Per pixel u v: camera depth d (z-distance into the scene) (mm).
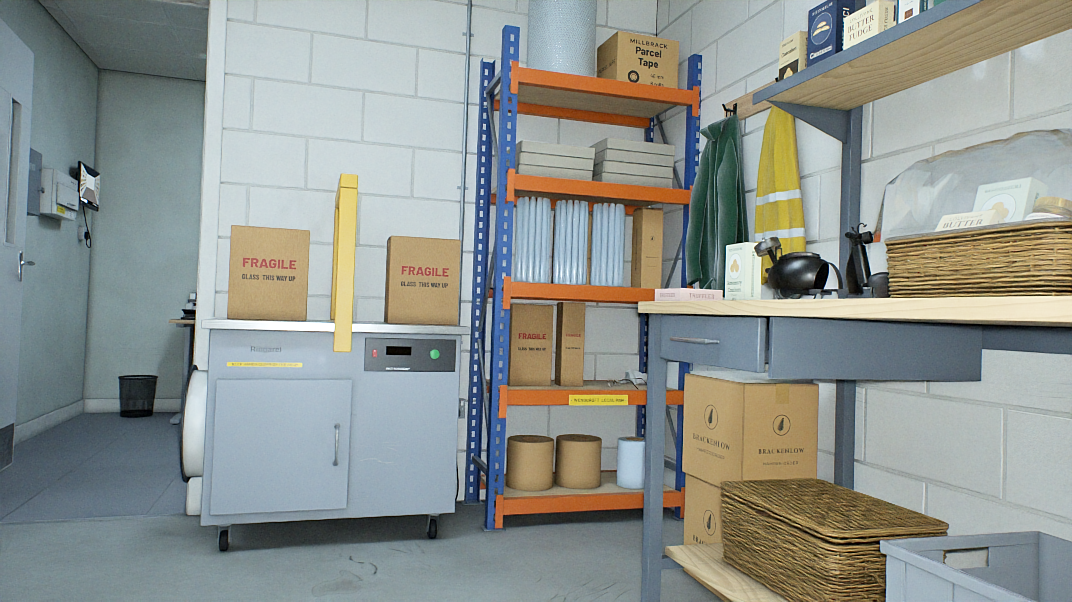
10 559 2415
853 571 1543
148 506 3072
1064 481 1605
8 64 3442
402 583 2297
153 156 5711
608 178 3095
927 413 1956
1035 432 1671
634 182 3128
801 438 2240
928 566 1254
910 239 1302
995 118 1800
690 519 2464
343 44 3179
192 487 2966
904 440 2027
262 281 2644
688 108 3194
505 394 2897
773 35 2687
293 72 3116
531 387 3041
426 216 3275
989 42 1663
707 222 2904
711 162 2859
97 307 5584
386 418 2641
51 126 4664
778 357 1506
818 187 2412
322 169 3145
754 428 2189
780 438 2217
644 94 3093
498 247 2900
